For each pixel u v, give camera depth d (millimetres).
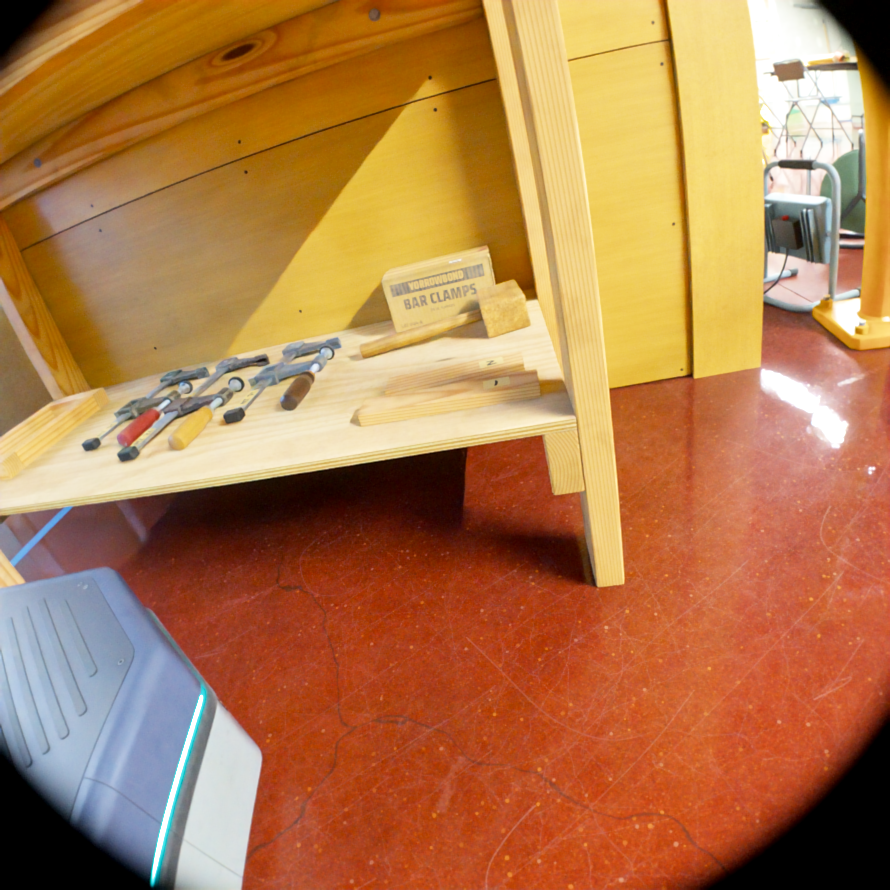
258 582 828
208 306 1098
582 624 604
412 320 936
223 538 970
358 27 773
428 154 903
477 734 514
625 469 846
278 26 780
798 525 635
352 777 501
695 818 381
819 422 806
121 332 1154
